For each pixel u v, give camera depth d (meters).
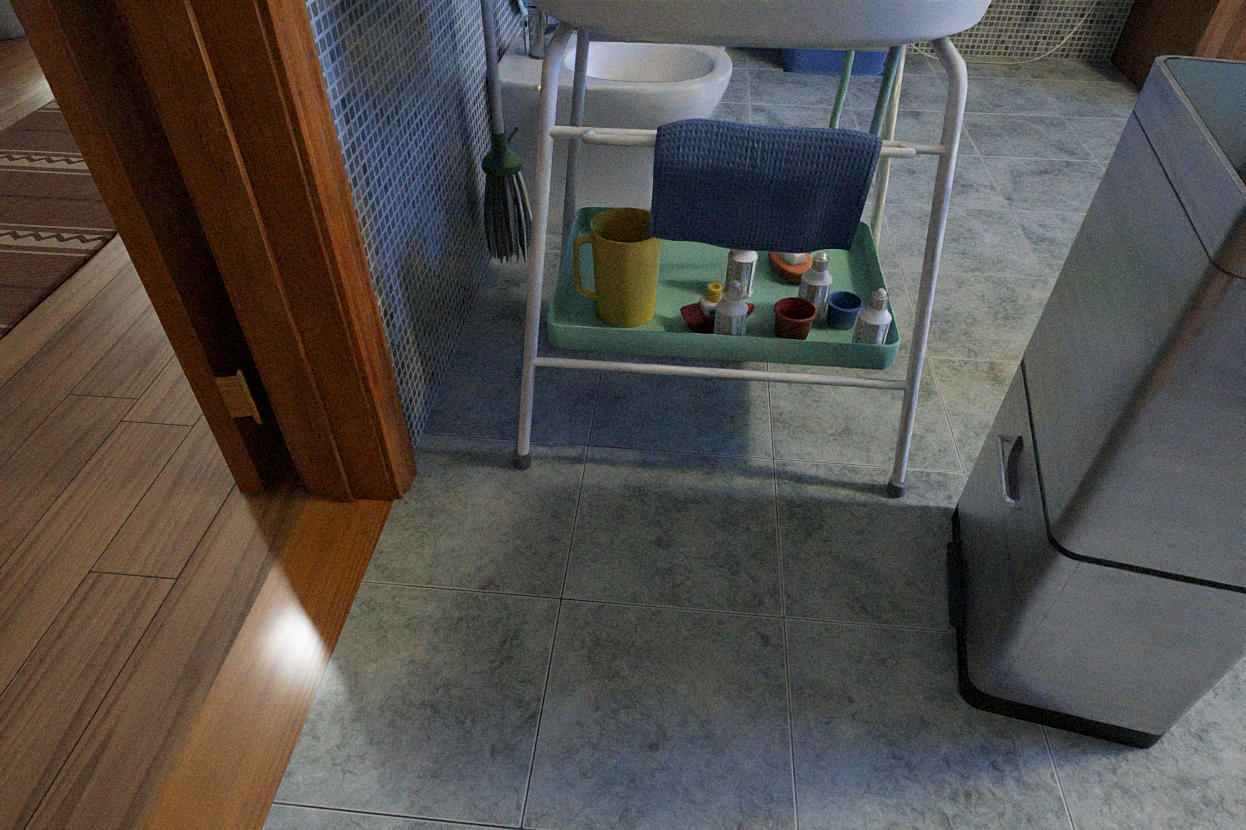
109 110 0.959
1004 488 1.015
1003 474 1.033
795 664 1.147
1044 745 1.060
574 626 1.191
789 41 0.961
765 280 1.443
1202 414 0.714
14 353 1.671
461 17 1.566
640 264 1.247
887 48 1.298
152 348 1.685
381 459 1.301
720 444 1.479
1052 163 2.360
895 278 1.897
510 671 1.137
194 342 1.157
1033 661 0.999
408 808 0.997
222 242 1.044
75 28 0.899
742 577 1.258
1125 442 0.763
